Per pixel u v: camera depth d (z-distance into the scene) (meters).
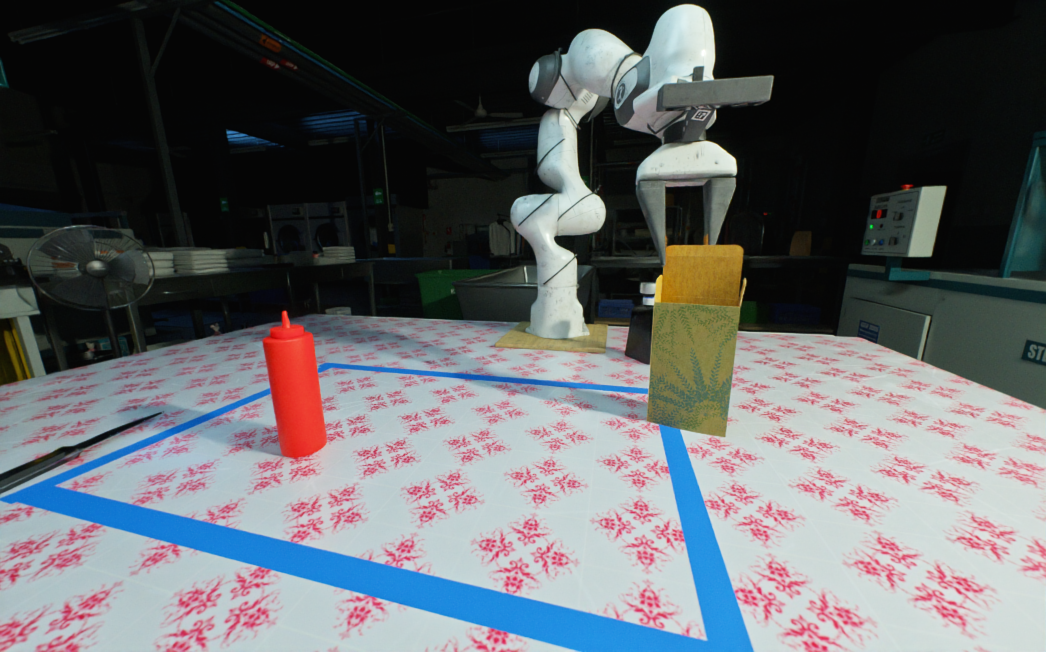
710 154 0.533
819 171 7.474
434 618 0.271
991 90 4.046
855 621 0.265
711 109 0.475
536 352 0.929
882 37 4.110
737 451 0.480
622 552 0.327
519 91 6.281
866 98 4.290
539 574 0.306
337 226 9.904
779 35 4.370
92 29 9.551
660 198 0.547
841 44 4.263
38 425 0.581
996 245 3.925
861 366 0.791
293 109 6.185
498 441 0.513
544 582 0.299
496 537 0.345
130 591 0.297
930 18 4.015
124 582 0.305
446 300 3.693
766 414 0.581
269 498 0.404
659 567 0.311
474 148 9.856
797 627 0.261
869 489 0.404
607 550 0.329
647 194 0.549
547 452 0.484
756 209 8.711
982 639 0.252
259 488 0.421
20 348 2.294
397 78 5.631
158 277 2.389
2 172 12.359
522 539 0.343
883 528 0.349
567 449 0.491
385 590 0.294
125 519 0.375
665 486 0.414
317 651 0.250
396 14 8.803
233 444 0.516
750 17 4.325
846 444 0.492
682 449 0.486
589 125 5.092
